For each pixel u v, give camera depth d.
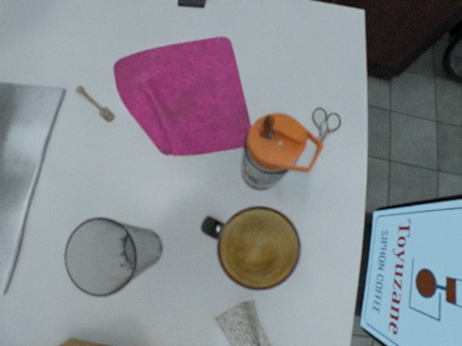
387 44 1.058
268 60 0.474
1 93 0.456
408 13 0.891
